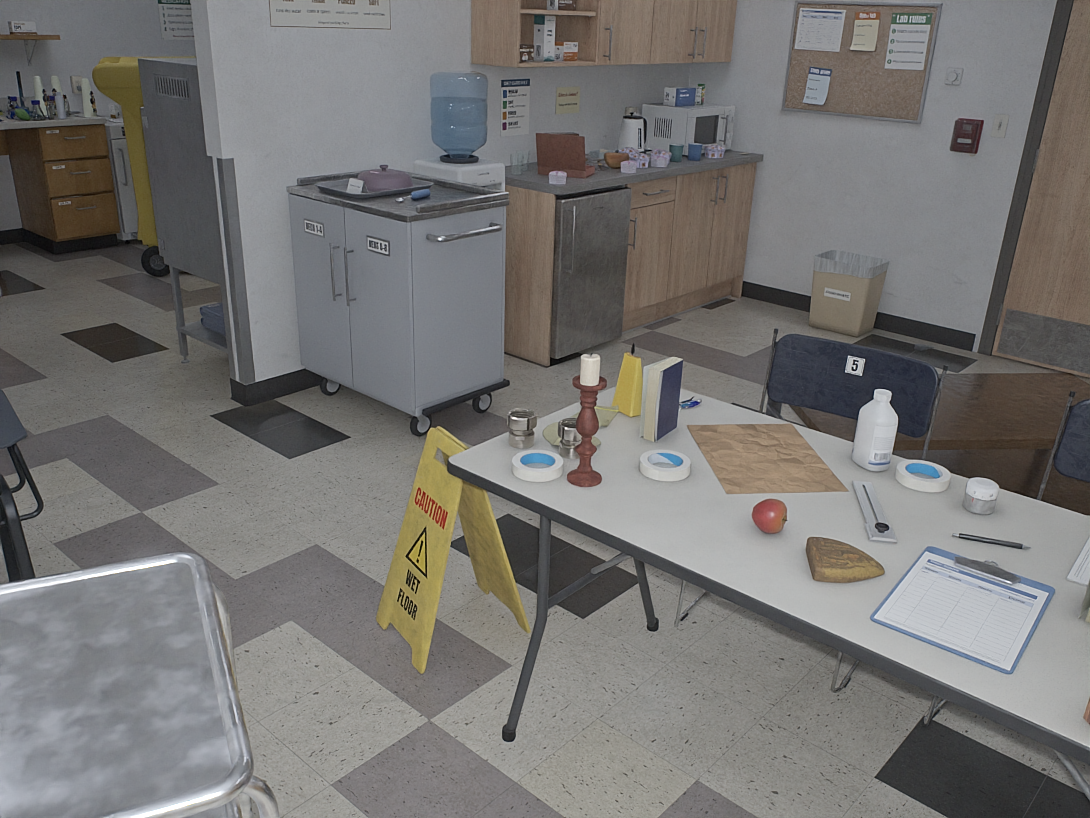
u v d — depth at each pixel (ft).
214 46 11.951
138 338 16.455
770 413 11.826
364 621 9.115
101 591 4.357
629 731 7.836
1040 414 10.692
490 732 7.772
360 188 12.507
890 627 5.152
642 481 6.685
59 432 12.824
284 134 13.042
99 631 4.082
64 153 20.836
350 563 10.053
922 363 8.734
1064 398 11.179
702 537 5.993
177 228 14.192
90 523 10.641
